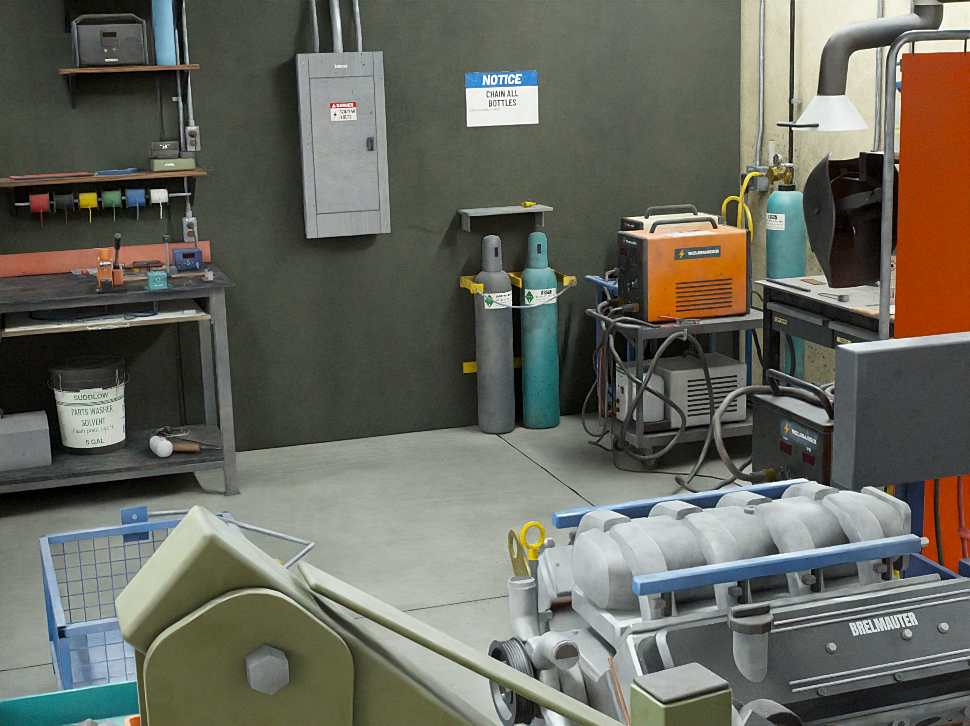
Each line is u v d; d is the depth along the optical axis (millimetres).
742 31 7107
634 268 6216
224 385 5982
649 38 6973
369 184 6578
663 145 7105
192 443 6261
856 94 6207
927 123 3454
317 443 6850
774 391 4211
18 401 6377
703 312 6269
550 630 2120
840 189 3724
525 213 6949
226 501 5992
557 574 2143
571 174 6984
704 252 6214
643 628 1872
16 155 6174
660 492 5931
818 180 3555
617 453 6522
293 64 6467
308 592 903
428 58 6654
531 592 2042
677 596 1991
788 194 6329
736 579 1909
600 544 1988
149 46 6258
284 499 5995
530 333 6880
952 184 3509
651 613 1901
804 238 6378
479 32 6705
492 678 928
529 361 6914
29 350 6349
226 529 886
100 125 6258
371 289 6783
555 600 2136
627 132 7032
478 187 6850
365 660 887
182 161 6221
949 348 2524
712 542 1964
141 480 6330
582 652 2038
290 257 6633
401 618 922
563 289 7088
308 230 6533
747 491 2154
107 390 6089
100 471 5892
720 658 1793
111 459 6047
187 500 6021
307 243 6645
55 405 6430
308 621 855
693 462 6343
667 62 7027
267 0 6377
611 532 1997
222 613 838
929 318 3563
